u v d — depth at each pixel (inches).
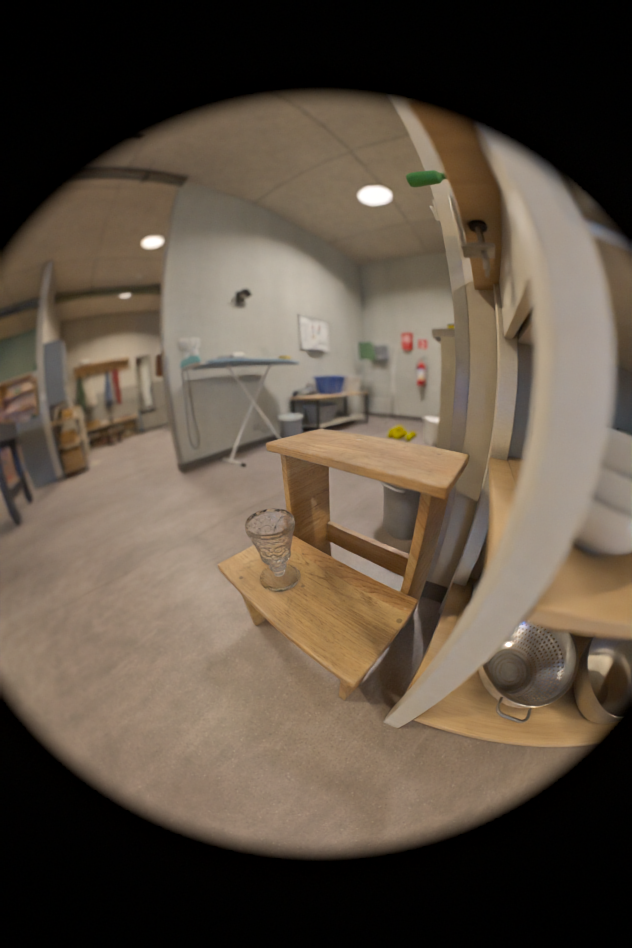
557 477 3.21
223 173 31.54
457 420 17.92
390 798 4.93
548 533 3.55
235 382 81.98
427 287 109.37
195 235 46.96
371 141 19.63
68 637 14.22
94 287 73.41
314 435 22.95
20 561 21.96
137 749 6.20
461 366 16.09
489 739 5.77
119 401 155.77
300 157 29.30
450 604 18.14
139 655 16.45
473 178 2.31
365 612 14.87
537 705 4.85
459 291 13.47
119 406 157.11
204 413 74.94
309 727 12.30
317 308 106.49
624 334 2.93
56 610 16.98
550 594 4.08
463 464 14.29
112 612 20.87
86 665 12.16
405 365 139.77
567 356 2.39
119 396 153.92
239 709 13.49
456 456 15.69
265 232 66.89
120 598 23.53
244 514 47.01
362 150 24.80
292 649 20.40
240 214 54.23
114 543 35.21
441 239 77.78
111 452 116.01
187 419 67.49
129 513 46.57
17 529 31.68
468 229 5.66
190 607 24.68
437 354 124.55
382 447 18.21
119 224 36.20
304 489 23.97
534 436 3.91
